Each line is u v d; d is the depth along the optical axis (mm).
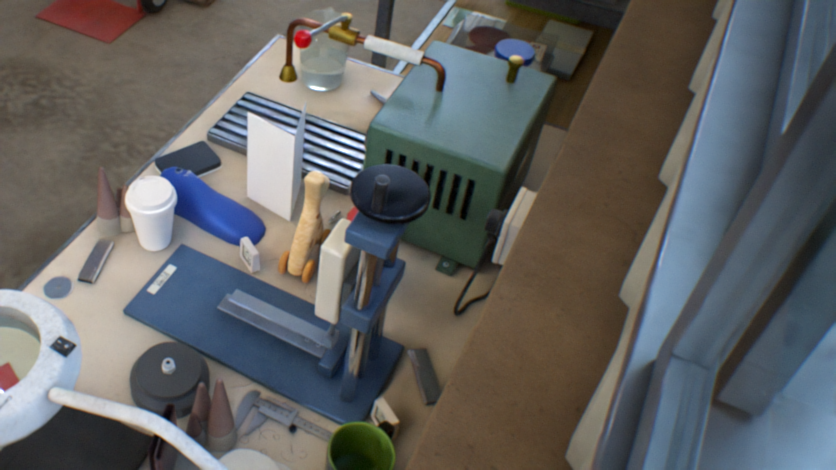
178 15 3596
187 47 3414
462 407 817
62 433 1223
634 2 1379
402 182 1037
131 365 1326
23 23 3552
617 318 897
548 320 895
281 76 1613
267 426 1246
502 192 1332
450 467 770
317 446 1221
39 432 1228
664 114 1158
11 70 3297
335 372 1302
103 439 1220
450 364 1326
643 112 1162
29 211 2711
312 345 1311
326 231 1483
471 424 803
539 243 978
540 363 855
